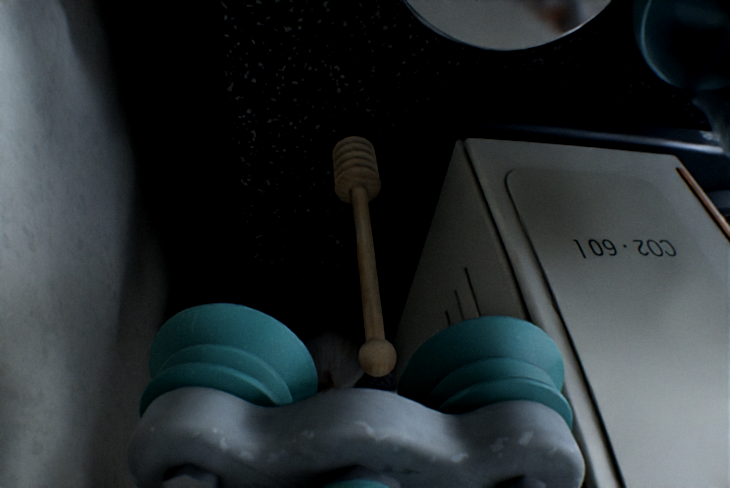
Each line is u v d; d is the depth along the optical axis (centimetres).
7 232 11.1
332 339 30.2
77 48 14.8
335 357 30.0
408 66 18.7
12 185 11.3
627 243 14.6
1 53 10.3
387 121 20.7
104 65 17.4
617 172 17.6
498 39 11.1
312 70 18.5
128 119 20.8
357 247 17.7
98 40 16.5
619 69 19.4
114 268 19.5
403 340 27.2
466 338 8.0
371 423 6.0
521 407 6.6
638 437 10.0
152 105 24.5
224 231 55.3
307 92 19.2
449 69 19.0
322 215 24.7
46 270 13.4
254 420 6.5
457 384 7.6
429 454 6.0
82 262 16.1
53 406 13.4
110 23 17.6
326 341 30.2
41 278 13.0
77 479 14.5
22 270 11.9
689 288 13.6
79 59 15.0
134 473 6.2
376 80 19.1
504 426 6.3
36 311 12.7
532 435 6.1
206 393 6.5
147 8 22.2
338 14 16.8
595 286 13.2
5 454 10.4
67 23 13.8
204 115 40.2
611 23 17.7
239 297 49.4
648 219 15.6
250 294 29.2
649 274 13.8
